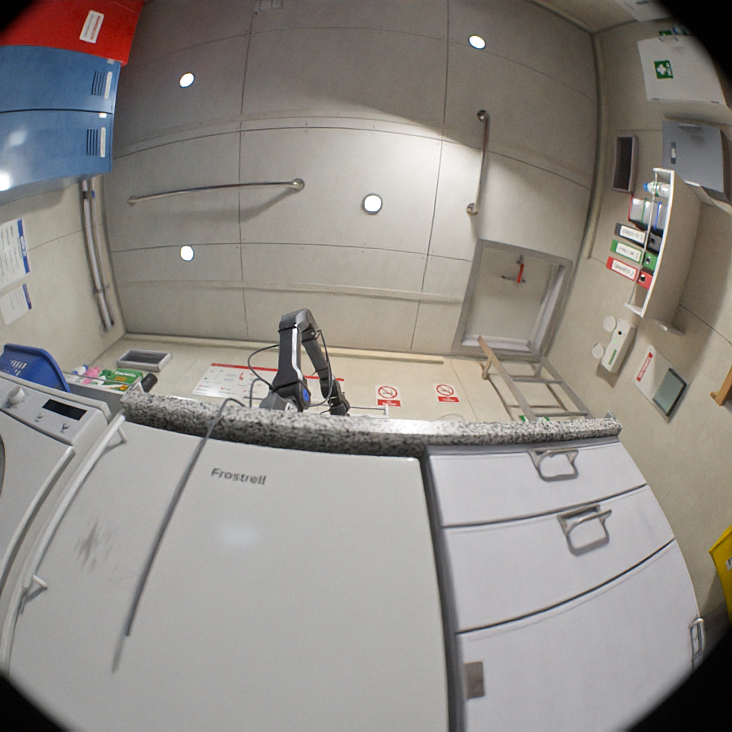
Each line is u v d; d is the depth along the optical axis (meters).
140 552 0.257
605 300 1.268
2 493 0.205
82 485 0.310
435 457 0.454
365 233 1.531
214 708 0.110
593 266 1.354
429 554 0.308
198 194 1.408
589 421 0.495
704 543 0.305
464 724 0.101
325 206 1.459
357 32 0.902
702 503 0.416
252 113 1.169
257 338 1.899
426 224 1.486
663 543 0.220
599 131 0.995
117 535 0.265
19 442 0.305
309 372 1.663
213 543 0.296
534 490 0.385
